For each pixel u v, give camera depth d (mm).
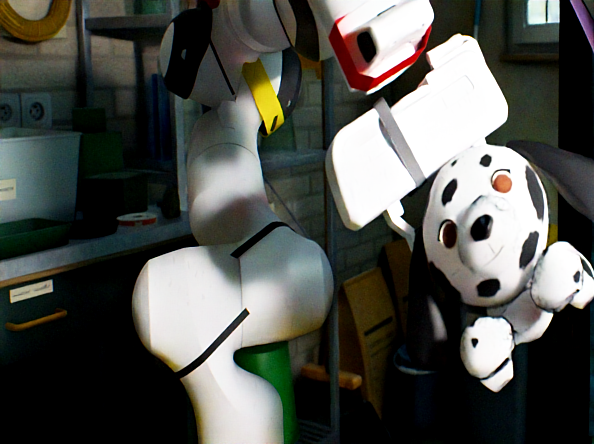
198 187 1012
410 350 681
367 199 692
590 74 1240
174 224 1726
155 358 2408
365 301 3061
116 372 2280
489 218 618
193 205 1006
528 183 663
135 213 1762
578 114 1226
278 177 2888
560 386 1280
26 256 1421
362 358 2957
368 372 2976
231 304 895
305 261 948
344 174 682
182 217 1795
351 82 711
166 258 898
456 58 752
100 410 2184
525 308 658
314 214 3089
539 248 667
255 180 1040
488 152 677
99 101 2193
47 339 1494
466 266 639
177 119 1927
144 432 2380
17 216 1573
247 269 913
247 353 2419
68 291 1530
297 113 2969
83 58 2098
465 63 754
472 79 755
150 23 1947
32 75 2014
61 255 1482
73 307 1541
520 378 2696
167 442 2160
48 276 1491
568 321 1263
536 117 3183
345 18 701
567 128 1237
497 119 759
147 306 865
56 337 1510
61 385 2075
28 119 1968
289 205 2951
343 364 3005
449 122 737
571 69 1226
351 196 683
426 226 679
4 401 1981
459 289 660
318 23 750
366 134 698
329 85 2476
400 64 716
